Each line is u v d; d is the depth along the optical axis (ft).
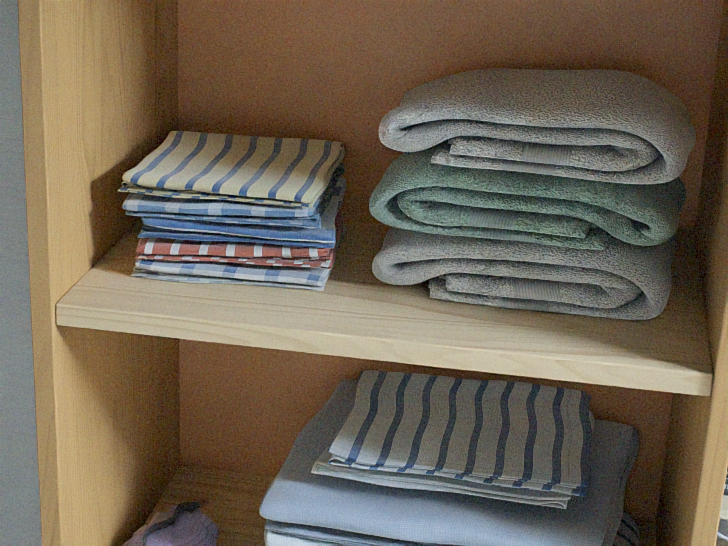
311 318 3.430
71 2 3.363
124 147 3.859
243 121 4.302
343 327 3.387
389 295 3.588
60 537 3.672
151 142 4.093
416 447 3.861
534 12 4.040
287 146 3.905
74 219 3.532
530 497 3.705
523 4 4.037
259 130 4.303
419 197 3.481
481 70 3.797
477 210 3.477
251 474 4.710
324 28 4.160
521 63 4.096
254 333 3.388
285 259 3.615
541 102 3.455
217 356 4.591
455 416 4.042
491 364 3.310
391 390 4.166
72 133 3.459
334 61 4.189
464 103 3.416
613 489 3.981
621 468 4.088
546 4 4.026
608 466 4.014
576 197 3.404
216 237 3.584
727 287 3.138
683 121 3.486
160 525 4.051
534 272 3.502
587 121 3.347
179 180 3.551
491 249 3.509
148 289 3.560
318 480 3.900
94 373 3.799
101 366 3.850
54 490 3.624
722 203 3.424
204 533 4.124
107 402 3.931
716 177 3.649
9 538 5.056
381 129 3.452
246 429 4.665
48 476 3.612
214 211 3.536
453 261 3.544
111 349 3.921
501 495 3.726
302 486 3.851
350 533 3.753
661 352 3.326
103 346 3.850
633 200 3.410
